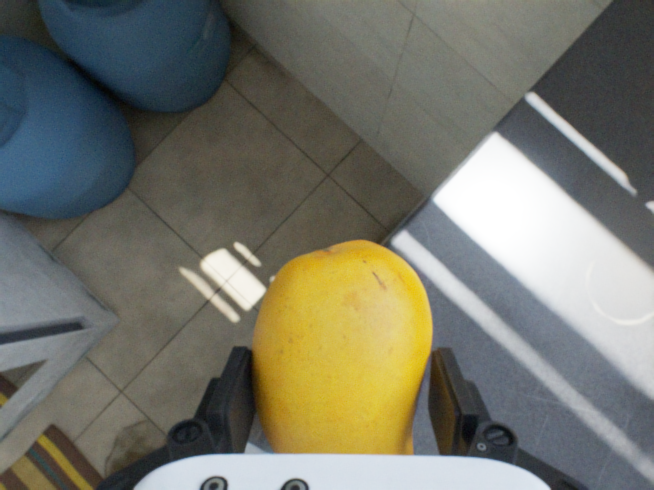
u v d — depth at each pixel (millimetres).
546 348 315
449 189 322
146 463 128
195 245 1181
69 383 1156
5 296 828
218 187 1191
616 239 320
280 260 1179
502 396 312
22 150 830
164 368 1159
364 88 922
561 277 318
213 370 1159
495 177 323
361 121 1097
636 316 316
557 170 323
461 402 140
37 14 1054
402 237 320
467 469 102
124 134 1062
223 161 1196
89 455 1144
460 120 732
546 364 314
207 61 1012
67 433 1148
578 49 329
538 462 128
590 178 323
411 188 1193
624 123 326
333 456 105
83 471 1131
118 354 1161
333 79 1014
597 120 326
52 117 849
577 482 119
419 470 101
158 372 1158
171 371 1159
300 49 1019
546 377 313
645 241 320
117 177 1063
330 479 99
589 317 316
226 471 101
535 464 127
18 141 822
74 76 903
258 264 1178
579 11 413
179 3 871
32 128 828
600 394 313
